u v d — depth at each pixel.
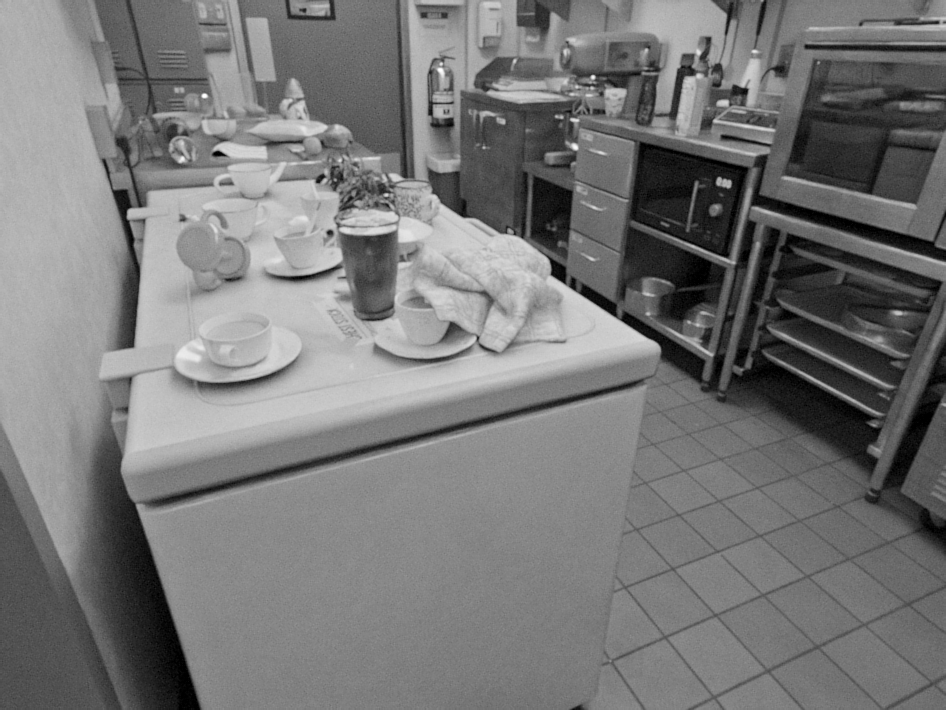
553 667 1.097
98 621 0.738
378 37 4.047
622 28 3.393
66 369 0.814
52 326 0.792
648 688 1.312
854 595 1.538
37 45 1.093
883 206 1.615
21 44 0.976
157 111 3.345
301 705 0.862
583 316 0.928
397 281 0.985
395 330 0.861
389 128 4.329
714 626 1.448
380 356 0.808
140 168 1.626
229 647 0.760
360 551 0.780
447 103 4.181
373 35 4.029
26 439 0.621
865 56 1.592
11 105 0.836
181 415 0.682
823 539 1.701
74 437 0.786
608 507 0.956
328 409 0.694
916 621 1.477
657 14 3.138
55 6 1.383
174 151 1.659
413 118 4.330
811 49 1.659
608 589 1.060
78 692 0.681
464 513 0.828
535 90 3.820
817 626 1.456
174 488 0.632
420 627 0.896
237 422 0.670
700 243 2.234
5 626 0.611
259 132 1.999
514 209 3.469
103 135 1.488
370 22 3.989
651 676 1.335
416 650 0.915
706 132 2.316
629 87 3.005
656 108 3.260
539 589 0.977
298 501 0.705
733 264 2.113
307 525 0.726
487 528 0.861
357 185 1.411
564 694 1.154
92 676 0.679
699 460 1.999
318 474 0.700
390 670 0.910
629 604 1.497
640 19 3.254
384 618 0.855
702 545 1.671
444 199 4.411
